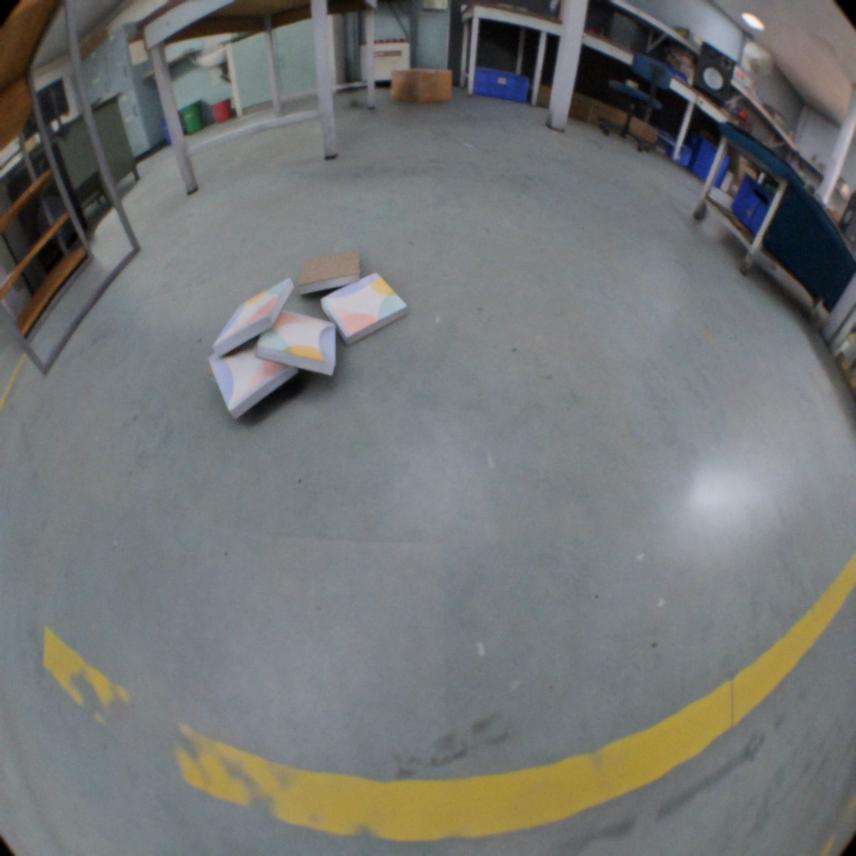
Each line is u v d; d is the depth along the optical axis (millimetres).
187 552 299
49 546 254
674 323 538
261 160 990
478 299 512
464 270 552
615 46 1341
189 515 321
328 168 851
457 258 572
